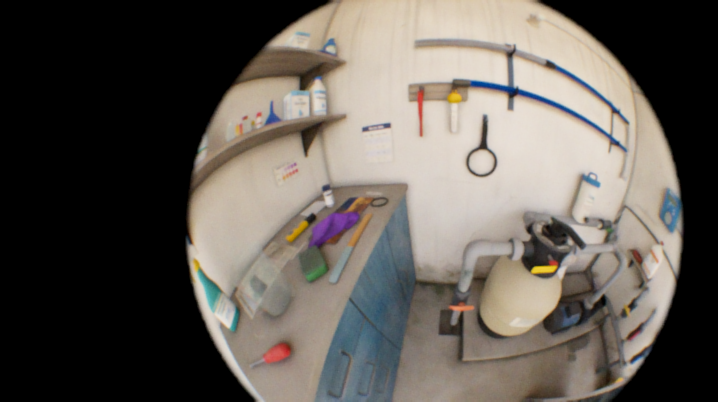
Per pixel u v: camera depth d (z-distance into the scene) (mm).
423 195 824
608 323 531
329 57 249
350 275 318
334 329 225
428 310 1073
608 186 584
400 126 618
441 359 762
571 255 388
